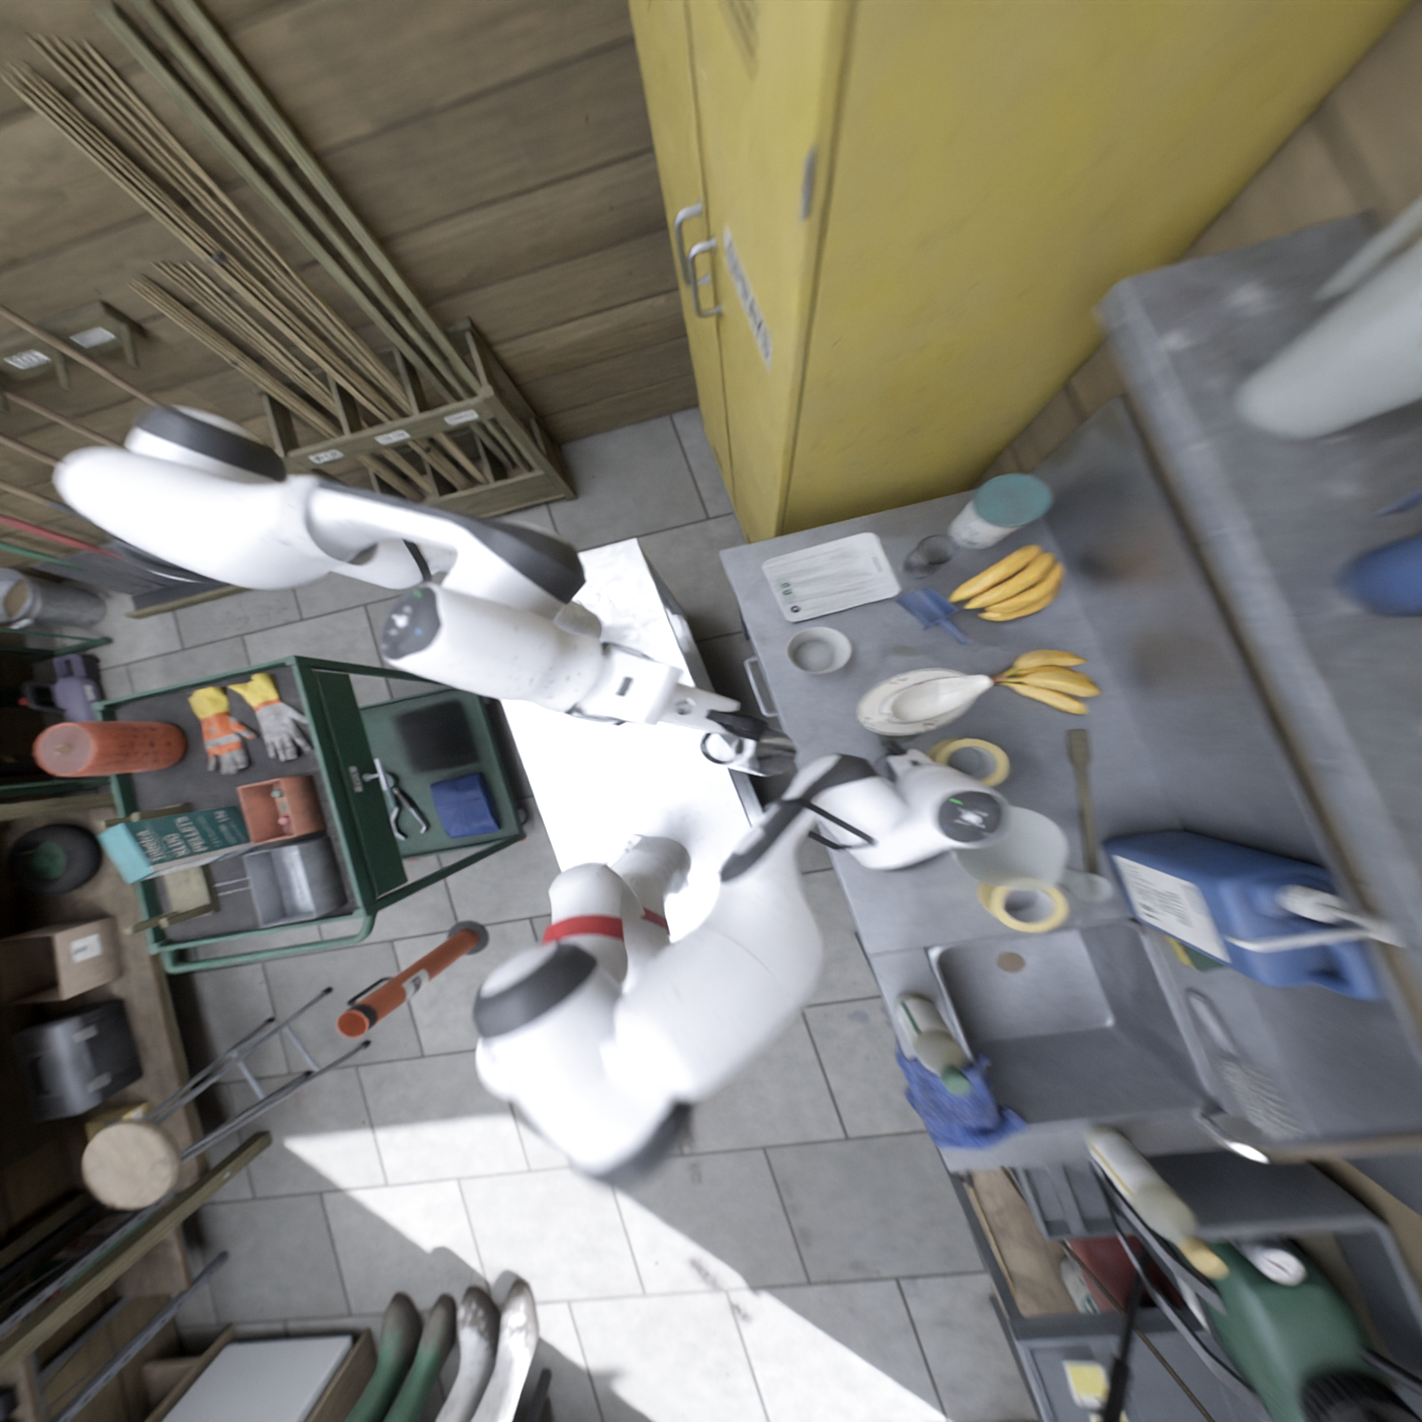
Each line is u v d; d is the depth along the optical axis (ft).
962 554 2.929
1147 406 1.452
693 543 6.108
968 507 2.664
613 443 6.312
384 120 3.014
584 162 3.429
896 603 2.962
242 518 1.231
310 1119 6.321
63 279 3.507
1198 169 1.467
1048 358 2.230
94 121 2.782
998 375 2.283
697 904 3.366
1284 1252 2.369
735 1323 5.549
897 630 2.952
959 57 1.092
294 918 3.306
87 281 3.548
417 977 5.073
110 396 4.484
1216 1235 2.387
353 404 4.732
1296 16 1.140
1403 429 1.296
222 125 2.898
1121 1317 3.312
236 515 1.229
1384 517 1.291
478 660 1.014
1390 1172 2.217
